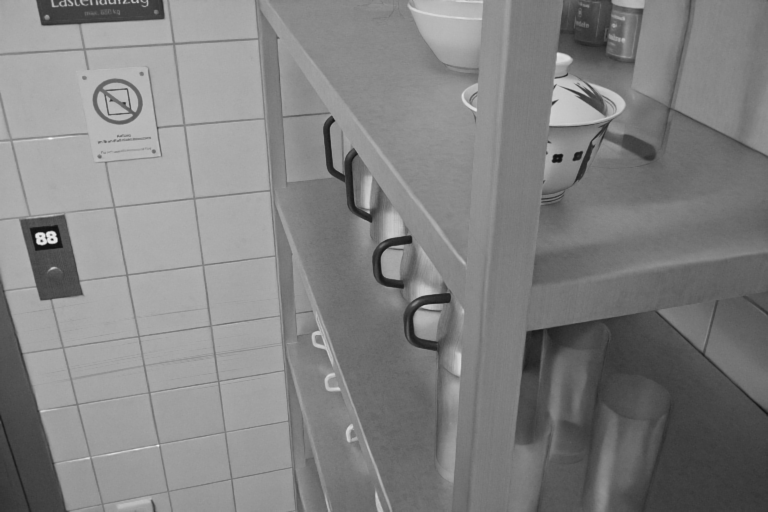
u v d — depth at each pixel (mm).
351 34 932
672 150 575
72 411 1611
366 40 903
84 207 1411
